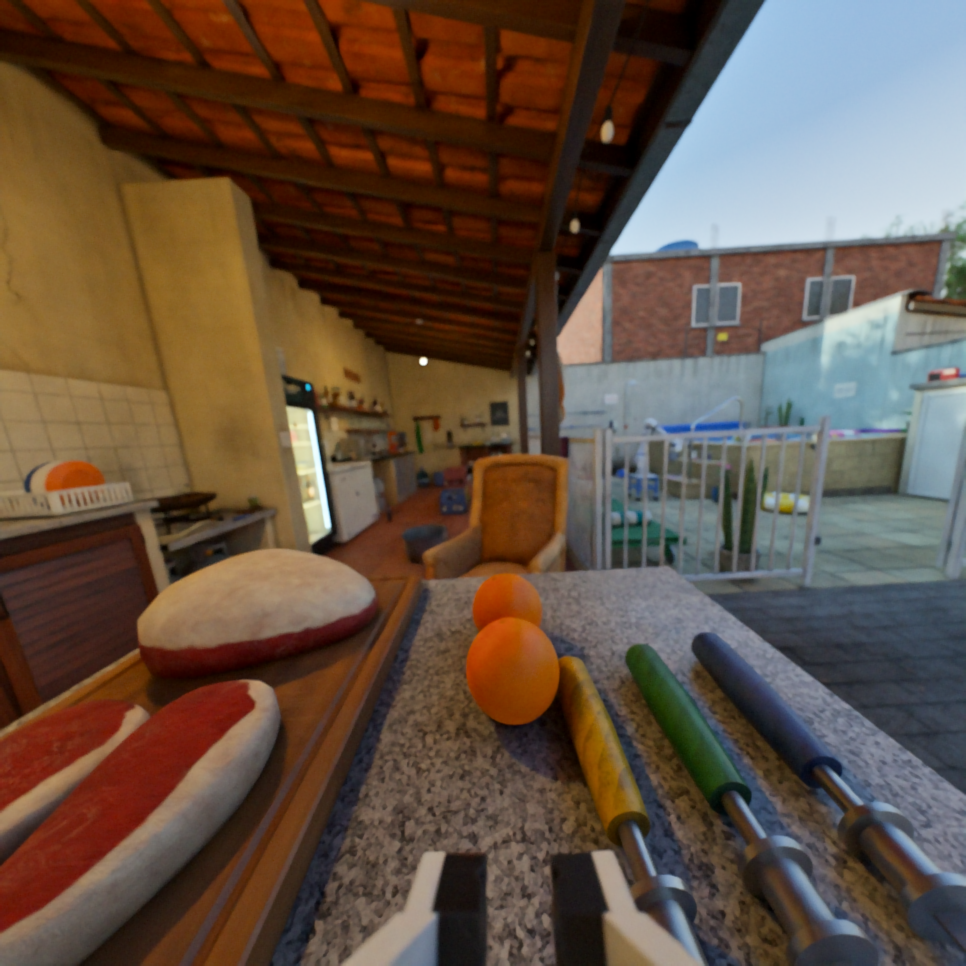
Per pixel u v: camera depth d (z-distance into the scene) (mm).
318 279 4181
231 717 222
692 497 4964
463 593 498
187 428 2516
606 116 1259
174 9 1429
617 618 409
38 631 1288
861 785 209
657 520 3968
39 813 183
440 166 2086
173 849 163
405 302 4277
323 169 2162
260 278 2461
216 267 2310
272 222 3069
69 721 240
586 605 443
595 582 508
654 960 52
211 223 2259
